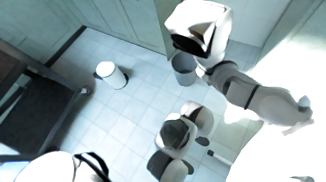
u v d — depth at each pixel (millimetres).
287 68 715
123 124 1333
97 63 1697
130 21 1277
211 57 273
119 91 1486
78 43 1901
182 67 1402
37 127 1253
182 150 454
